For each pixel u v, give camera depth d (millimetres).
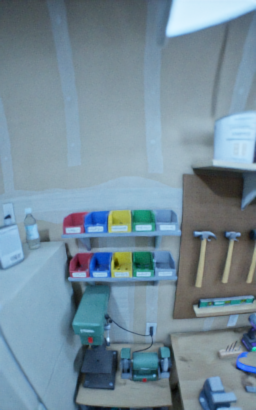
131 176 898
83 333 844
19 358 530
